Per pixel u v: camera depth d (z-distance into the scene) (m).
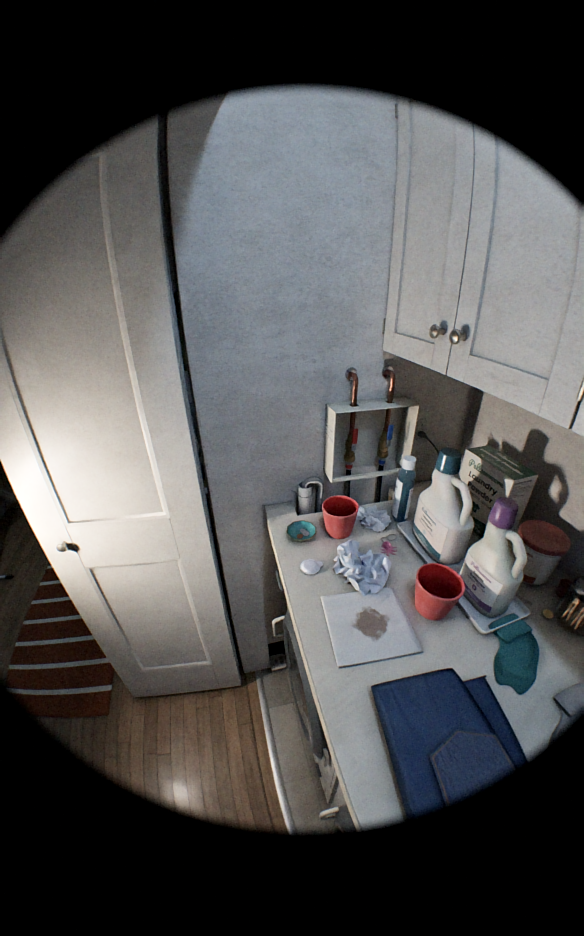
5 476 2.559
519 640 0.662
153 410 0.755
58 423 0.732
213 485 0.958
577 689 0.536
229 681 1.367
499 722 0.513
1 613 1.636
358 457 1.121
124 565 0.959
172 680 1.294
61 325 0.637
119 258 0.596
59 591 1.824
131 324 0.659
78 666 1.431
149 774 1.054
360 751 0.497
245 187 0.686
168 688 1.321
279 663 1.489
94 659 1.473
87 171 0.509
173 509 0.894
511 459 0.926
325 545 0.946
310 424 1.019
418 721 0.502
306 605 0.768
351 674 0.621
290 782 1.073
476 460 0.949
